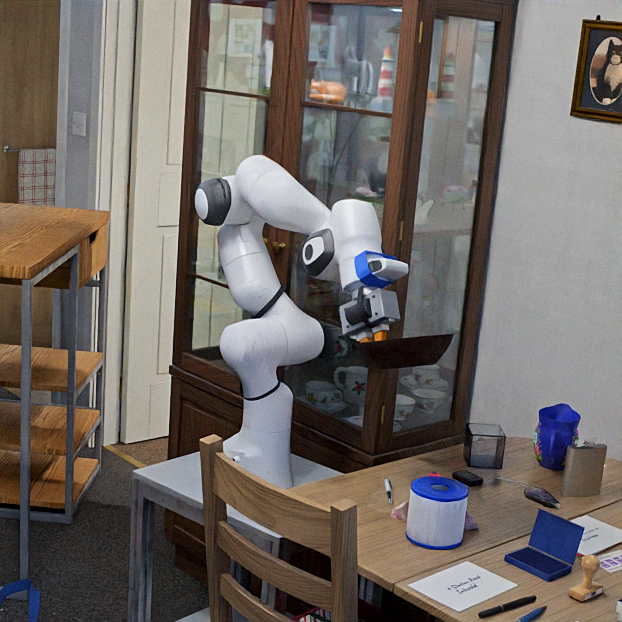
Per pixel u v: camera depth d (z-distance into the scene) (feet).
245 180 7.873
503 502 7.598
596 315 8.691
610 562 6.781
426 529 6.782
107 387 14.667
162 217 14.425
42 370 12.626
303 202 7.708
